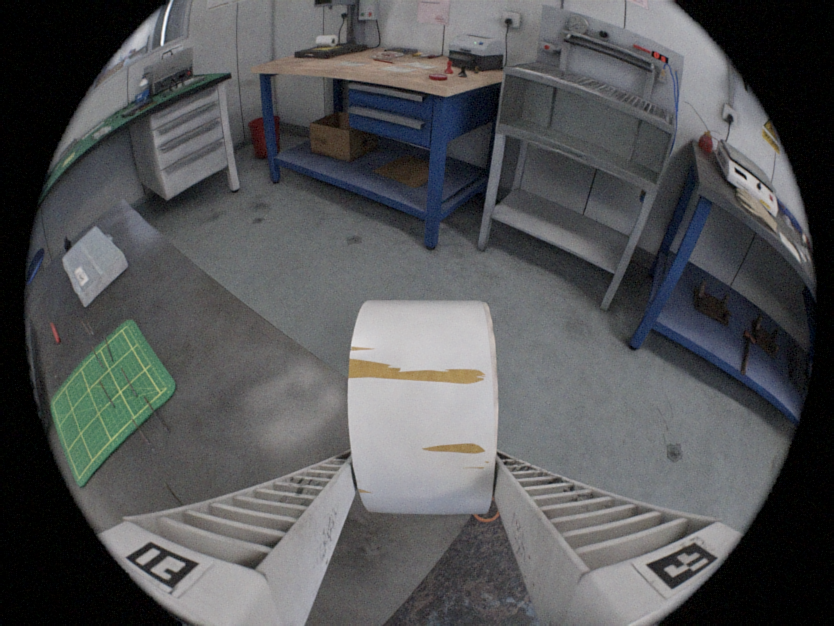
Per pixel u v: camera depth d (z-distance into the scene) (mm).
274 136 2155
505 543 302
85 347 411
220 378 410
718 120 1217
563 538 70
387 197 1897
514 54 1692
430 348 152
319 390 412
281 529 81
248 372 420
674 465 1145
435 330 158
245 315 480
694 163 1162
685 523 62
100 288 489
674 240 1765
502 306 1688
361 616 247
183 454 337
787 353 1276
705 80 1127
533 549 84
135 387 380
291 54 2475
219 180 2435
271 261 1825
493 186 1688
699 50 1018
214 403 386
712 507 979
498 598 262
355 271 1798
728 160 1018
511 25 1555
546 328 1610
